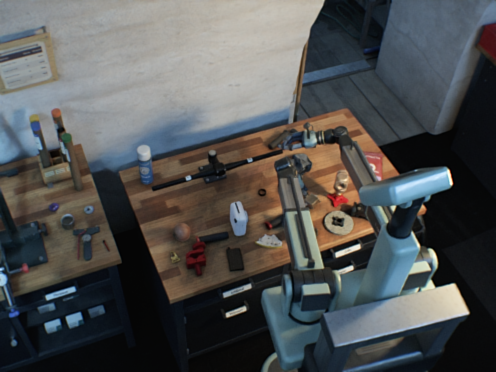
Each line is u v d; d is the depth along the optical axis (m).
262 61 2.913
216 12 2.447
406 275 1.625
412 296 1.701
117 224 3.411
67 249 2.379
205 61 2.724
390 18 4.192
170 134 3.058
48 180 2.588
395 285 1.654
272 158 2.765
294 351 1.858
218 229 2.483
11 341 2.524
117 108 2.747
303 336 1.894
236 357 2.996
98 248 2.391
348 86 4.452
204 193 2.608
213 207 2.559
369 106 4.314
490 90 3.518
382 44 4.383
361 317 1.650
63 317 2.641
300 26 2.783
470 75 3.806
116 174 3.130
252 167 2.722
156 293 2.851
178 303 2.359
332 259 2.641
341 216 2.544
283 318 1.934
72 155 2.419
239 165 2.579
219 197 2.597
